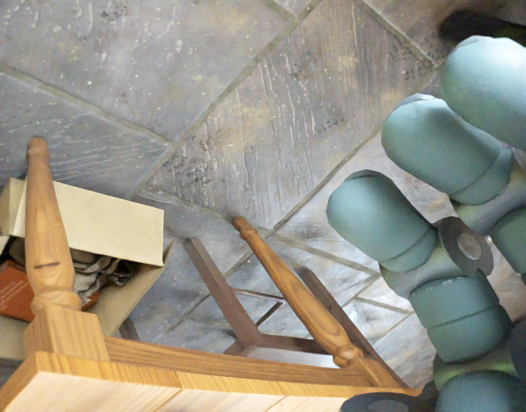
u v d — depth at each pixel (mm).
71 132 996
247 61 1048
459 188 83
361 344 1269
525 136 64
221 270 1437
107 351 491
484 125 66
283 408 555
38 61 872
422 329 2228
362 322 1951
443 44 1211
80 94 951
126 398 421
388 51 1164
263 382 536
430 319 93
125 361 509
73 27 857
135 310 1411
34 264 585
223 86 1066
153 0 882
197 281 1429
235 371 619
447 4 1132
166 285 1392
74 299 549
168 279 1380
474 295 89
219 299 1125
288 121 1191
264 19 996
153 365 532
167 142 1106
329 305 1427
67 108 958
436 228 93
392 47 1161
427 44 1192
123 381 405
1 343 1028
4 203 934
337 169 1358
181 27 942
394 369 2435
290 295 1049
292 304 1035
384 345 2180
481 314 87
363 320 1944
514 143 67
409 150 81
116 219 983
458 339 88
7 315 1128
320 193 1386
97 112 994
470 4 1156
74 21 850
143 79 983
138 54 944
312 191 1375
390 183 95
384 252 93
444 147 79
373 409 94
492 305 88
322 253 1566
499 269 2150
